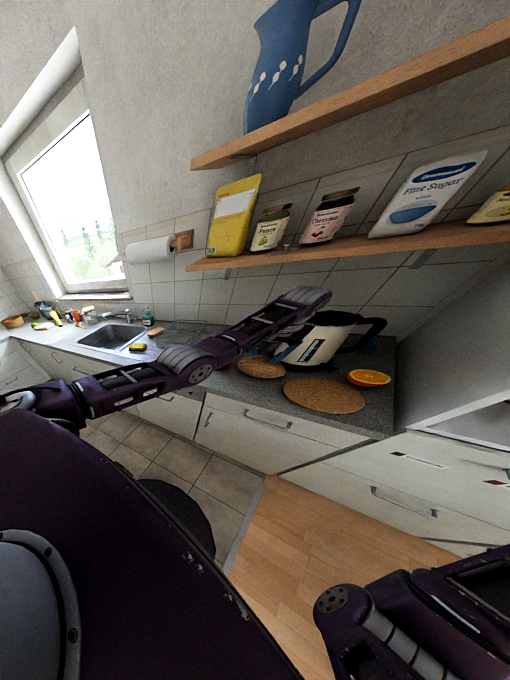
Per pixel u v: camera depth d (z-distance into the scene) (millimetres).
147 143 660
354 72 406
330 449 616
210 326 1038
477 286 511
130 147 691
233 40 448
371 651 190
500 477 416
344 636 207
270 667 53
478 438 400
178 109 568
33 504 101
